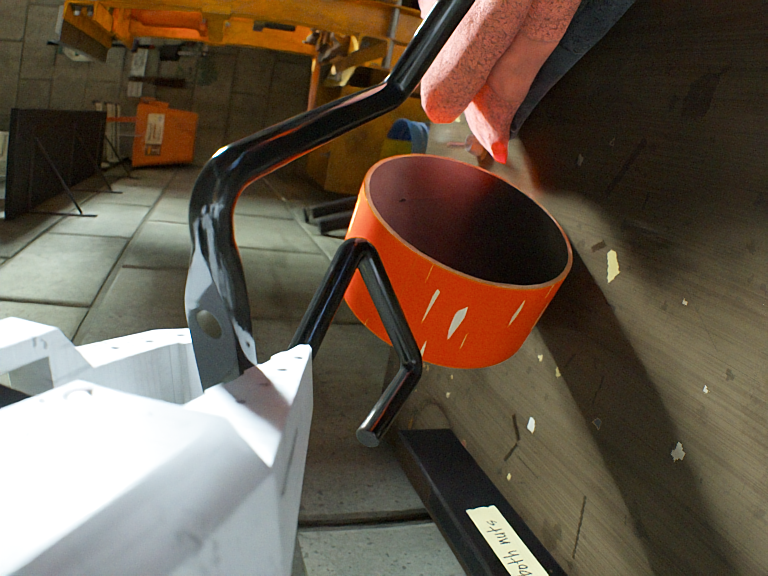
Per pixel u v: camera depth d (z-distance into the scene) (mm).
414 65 127
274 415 77
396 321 175
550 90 266
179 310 680
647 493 185
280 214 1541
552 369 254
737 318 155
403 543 339
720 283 164
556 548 232
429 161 265
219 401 81
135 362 101
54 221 1029
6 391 69
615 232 219
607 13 208
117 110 2447
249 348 100
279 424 74
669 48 184
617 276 216
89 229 1009
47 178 1194
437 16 117
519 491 268
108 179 1750
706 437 162
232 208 87
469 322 213
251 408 79
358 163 1957
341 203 1486
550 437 250
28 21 2119
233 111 2649
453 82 250
